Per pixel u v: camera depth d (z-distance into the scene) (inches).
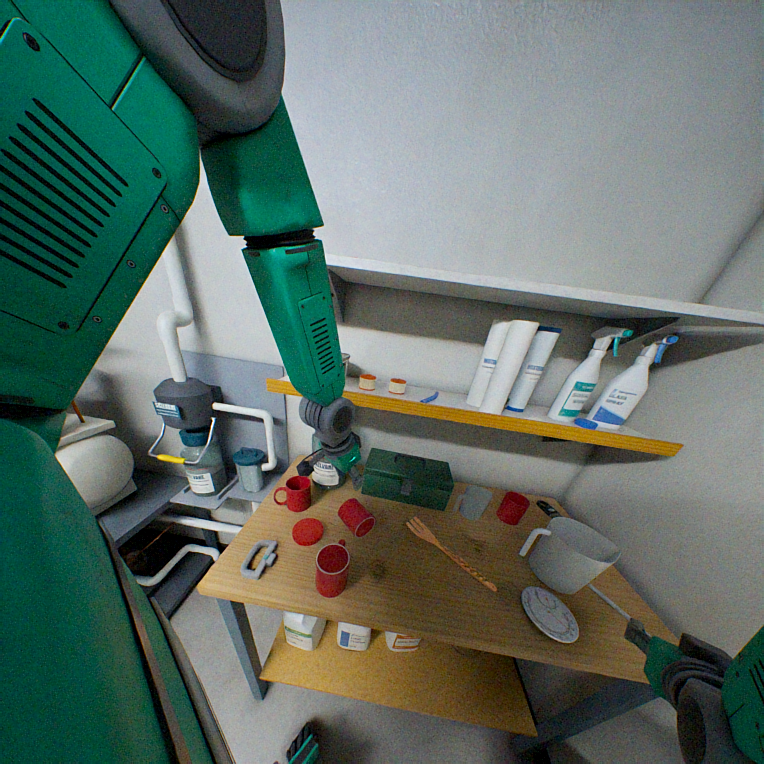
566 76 20.05
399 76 21.06
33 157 4.35
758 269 22.08
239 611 25.69
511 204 24.12
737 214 22.67
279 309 9.83
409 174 23.94
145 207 5.56
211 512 53.27
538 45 19.48
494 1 18.76
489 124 21.78
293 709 38.38
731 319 19.01
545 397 32.86
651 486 27.70
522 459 37.87
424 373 33.19
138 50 4.69
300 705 38.87
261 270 8.92
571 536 27.18
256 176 6.92
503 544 30.06
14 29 3.80
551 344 25.37
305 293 9.73
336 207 25.80
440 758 35.92
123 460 34.91
